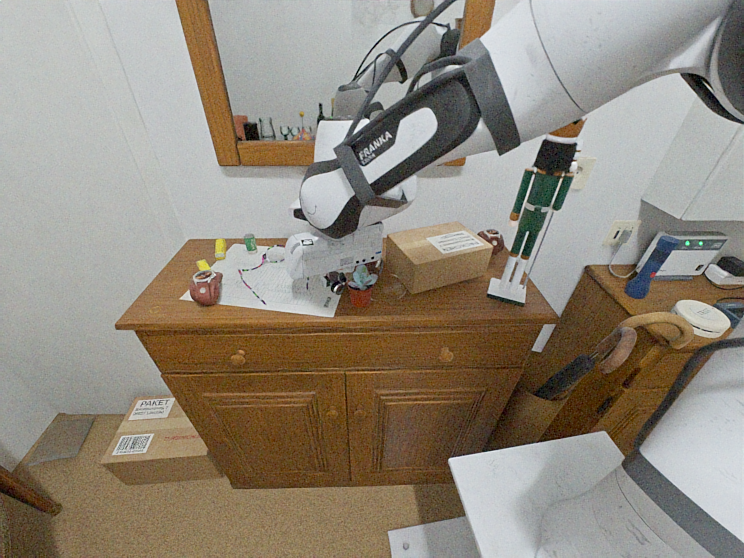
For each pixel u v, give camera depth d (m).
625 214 0.873
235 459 0.979
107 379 1.217
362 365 0.708
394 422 0.850
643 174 0.803
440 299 0.659
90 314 1.007
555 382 0.876
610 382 0.870
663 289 0.858
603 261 0.971
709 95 0.234
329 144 0.448
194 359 0.679
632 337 0.622
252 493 1.141
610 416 0.899
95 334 1.063
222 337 0.640
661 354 0.730
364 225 0.419
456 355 0.697
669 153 0.760
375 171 0.320
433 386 0.768
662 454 0.241
